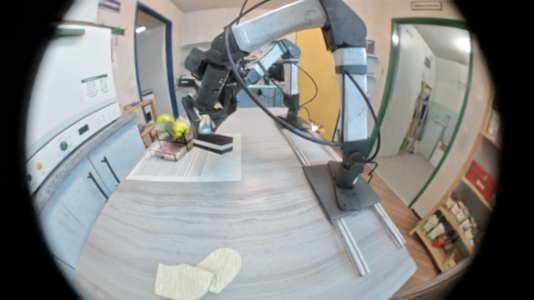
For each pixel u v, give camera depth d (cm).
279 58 237.9
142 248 17.0
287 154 52.3
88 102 21.0
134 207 25.2
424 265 31.3
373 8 82.0
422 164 154.9
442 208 38.8
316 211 30.4
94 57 17.8
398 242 17.1
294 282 16.3
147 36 129.0
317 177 37.5
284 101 70.6
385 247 18.3
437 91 140.0
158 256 17.0
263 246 23.0
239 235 24.9
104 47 20.9
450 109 112.2
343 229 23.4
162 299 9.7
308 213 30.0
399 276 10.9
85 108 20.0
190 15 164.1
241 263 19.6
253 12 186.1
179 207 28.9
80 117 18.1
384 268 14.2
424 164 154.4
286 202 33.1
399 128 151.9
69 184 11.9
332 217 25.8
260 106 17.7
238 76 17.3
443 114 135.5
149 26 158.2
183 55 206.0
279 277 17.3
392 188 117.2
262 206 31.9
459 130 35.1
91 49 14.8
